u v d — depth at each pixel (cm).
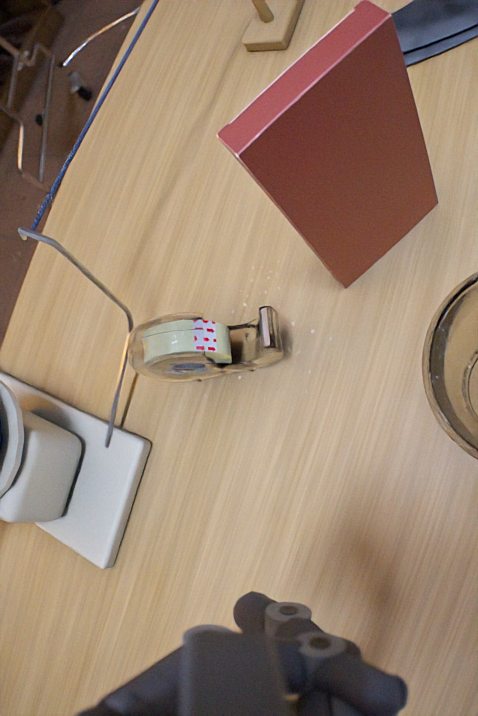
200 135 41.7
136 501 36.5
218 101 41.8
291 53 39.5
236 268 37.1
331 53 18.1
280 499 31.8
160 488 35.9
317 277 34.0
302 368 33.1
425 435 28.7
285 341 34.1
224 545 32.7
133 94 47.1
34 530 40.5
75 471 37.1
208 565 32.9
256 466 33.0
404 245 31.8
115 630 34.9
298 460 31.8
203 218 39.5
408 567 27.4
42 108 189.6
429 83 33.3
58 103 185.1
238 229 37.8
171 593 33.6
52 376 43.2
